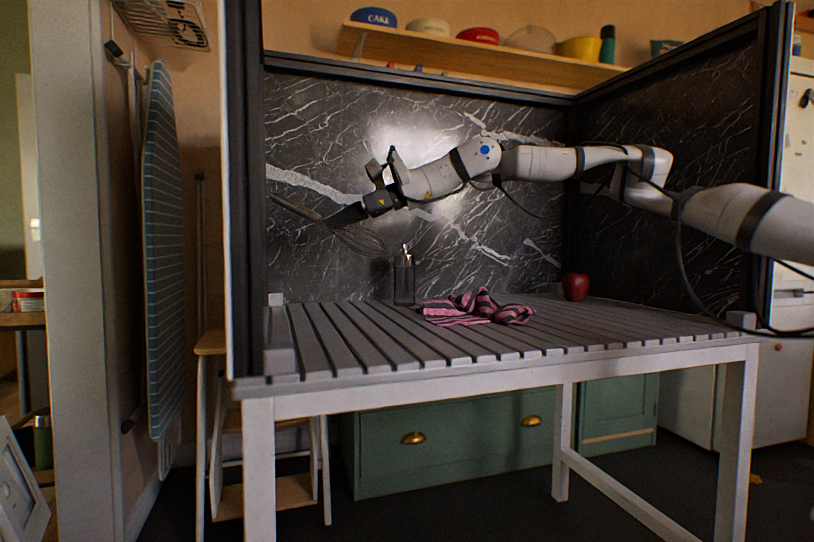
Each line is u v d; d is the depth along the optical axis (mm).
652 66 1099
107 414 1126
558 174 774
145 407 1346
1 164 2654
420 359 638
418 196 773
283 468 1694
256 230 530
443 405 1561
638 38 2252
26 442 1447
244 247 536
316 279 1177
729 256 949
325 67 1112
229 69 506
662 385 2038
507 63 1849
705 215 645
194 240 1662
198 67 1620
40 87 1028
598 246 1330
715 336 824
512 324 897
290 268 1151
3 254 2691
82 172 1068
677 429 1963
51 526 1346
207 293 1691
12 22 2617
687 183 1042
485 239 1344
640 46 2260
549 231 1422
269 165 1113
